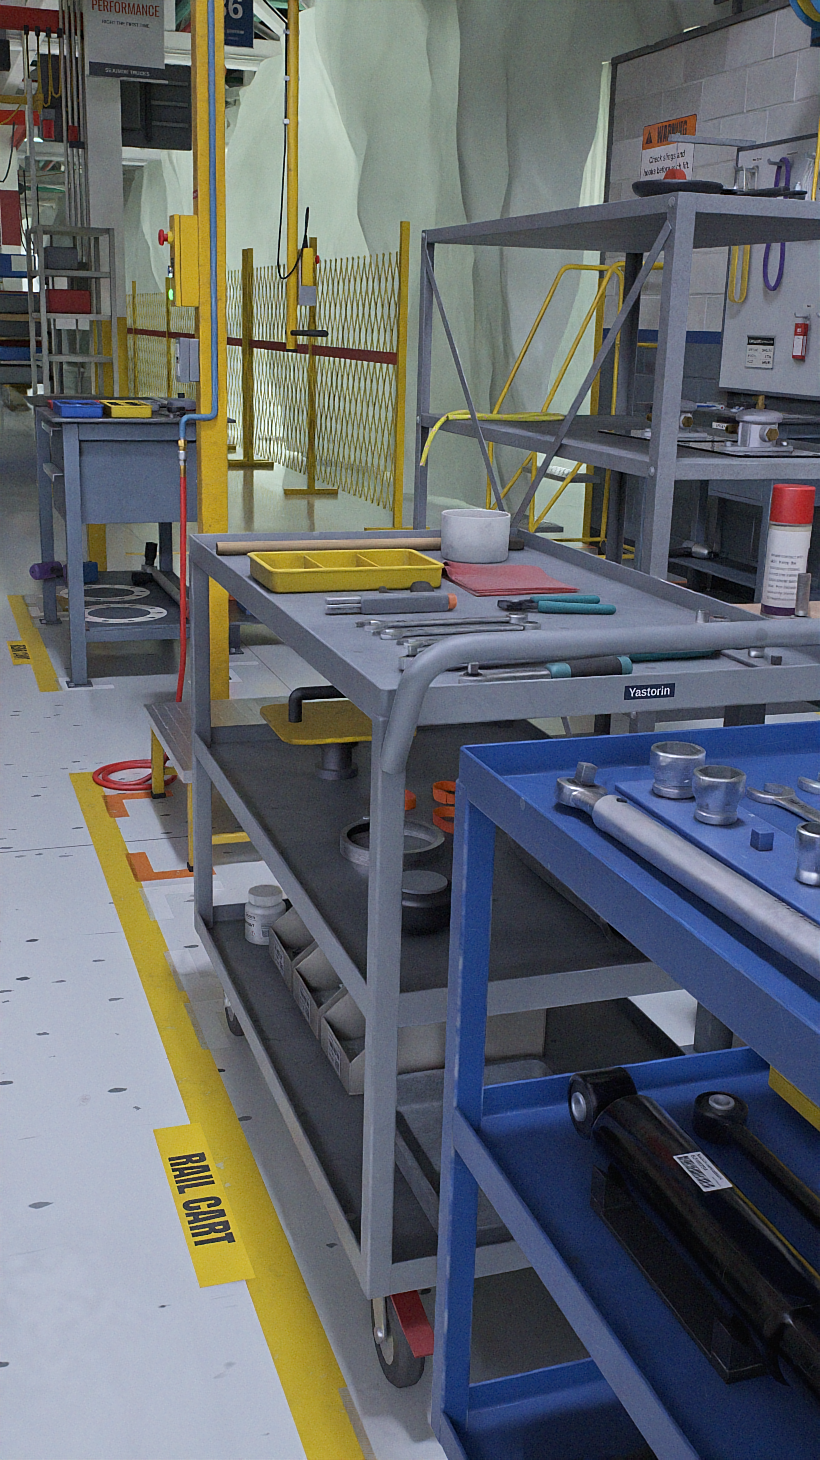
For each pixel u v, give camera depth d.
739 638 1.428
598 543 8.300
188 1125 2.257
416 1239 1.708
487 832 1.235
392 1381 1.696
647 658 1.698
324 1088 2.038
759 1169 1.244
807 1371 0.941
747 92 6.566
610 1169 1.192
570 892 1.754
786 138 6.176
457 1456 1.360
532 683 1.469
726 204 2.398
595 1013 2.285
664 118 7.280
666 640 1.402
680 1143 1.155
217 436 3.709
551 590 2.120
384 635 1.772
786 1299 0.979
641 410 7.708
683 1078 1.412
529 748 1.254
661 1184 1.122
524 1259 1.674
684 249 2.392
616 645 1.385
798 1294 0.979
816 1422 0.980
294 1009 2.268
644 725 2.622
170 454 4.826
